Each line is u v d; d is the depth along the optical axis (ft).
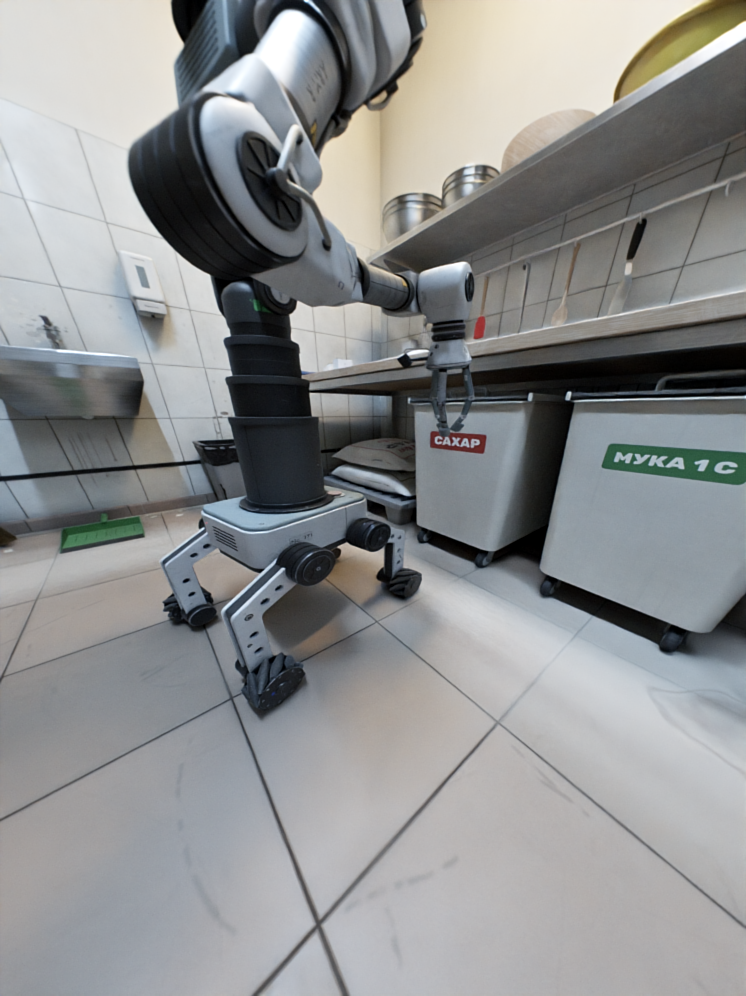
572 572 2.419
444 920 0.997
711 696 1.788
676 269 2.993
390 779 1.377
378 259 4.588
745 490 1.544
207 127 0.583
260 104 0.665
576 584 2.428
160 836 1.190
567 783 1.366
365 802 1.296
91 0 3.000
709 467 1.615
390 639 2.222
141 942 0.953
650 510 1.882
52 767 1.417
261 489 1.853
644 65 2.233
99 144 3.336
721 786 1.358
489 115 3.773
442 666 1.989
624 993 0.873
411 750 1.496
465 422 2.689
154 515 4.814
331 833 1.200
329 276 0.976
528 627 2.353
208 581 2.964
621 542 2.070
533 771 1.411
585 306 3.620
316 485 1.995
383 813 1.261
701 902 1.036
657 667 1.990
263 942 0.954
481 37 3.603
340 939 0.960
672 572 1.904
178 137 0.593
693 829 1.217
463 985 0.884
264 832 1.202
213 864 1.117
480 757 1.467
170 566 2.029
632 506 1.949
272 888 1.062
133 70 3.297
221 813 1.258
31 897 1.039
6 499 3.884
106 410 3.645
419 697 1.773
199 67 1.181
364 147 4.908
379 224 5.497
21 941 0.953
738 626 2.375
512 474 2.589
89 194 3.417
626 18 2.770
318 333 5.537
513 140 2.895
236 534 1.727
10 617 2.438
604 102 3.023
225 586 2.882
